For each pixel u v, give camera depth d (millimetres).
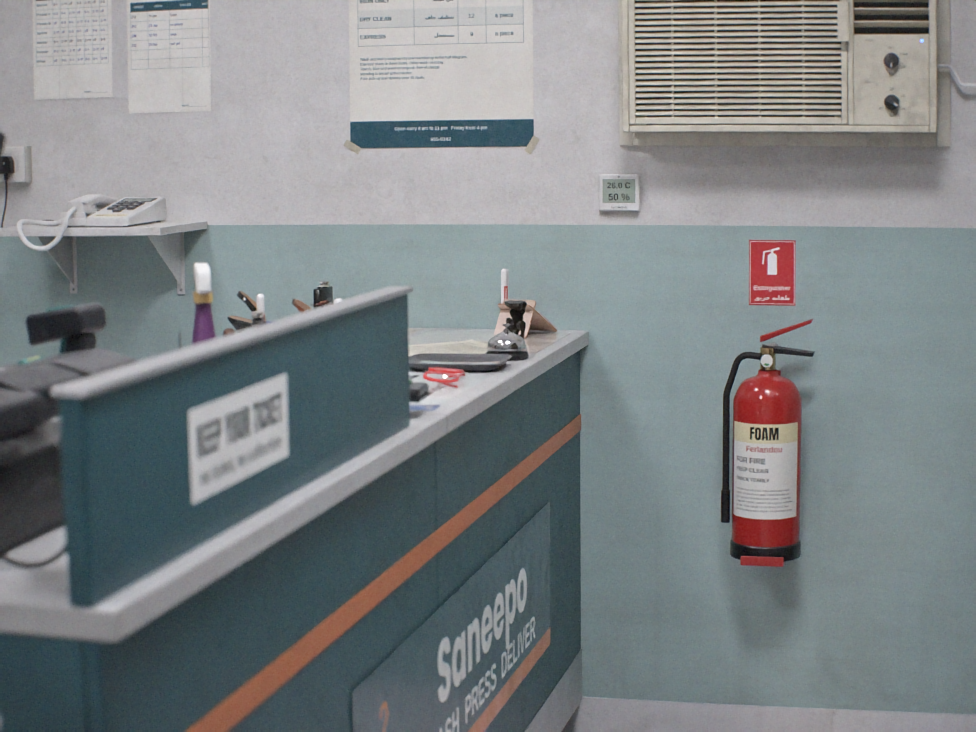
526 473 3469
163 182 4169
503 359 3405
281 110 4080
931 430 3829
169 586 1790
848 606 3919
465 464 3020
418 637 2750
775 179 3841
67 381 2327
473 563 3086
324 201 4083
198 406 1918
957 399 3808
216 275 4167
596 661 4070
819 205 3826
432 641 2829
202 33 4100
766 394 3742
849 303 3837
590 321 3975
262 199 4117
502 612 3294
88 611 1676
